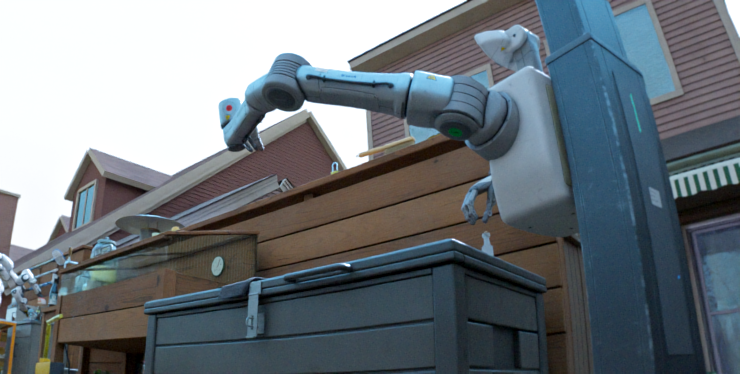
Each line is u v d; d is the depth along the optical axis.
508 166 1.009
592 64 0.891
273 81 1.173
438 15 8.967
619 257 0.783
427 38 9.247
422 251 1.222
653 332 0.706
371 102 1.113
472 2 8.472
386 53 9.831
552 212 0.975
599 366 0.772
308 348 1.438
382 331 1.271
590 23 0.961
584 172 0.880
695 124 5.480
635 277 0.748
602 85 0.866
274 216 2.734
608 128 0.843
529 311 1.429
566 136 0.930
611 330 0.768
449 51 8.942
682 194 4.451
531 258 1.661
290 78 1.170
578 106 0.912
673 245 0.820
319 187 2.535
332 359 1.365
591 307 0.814
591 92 0.887
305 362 1.432
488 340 1.217
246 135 1.447
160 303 2.028
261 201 2.813
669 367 0.705
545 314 1.569
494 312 1.270
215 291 1.786
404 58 9.719
